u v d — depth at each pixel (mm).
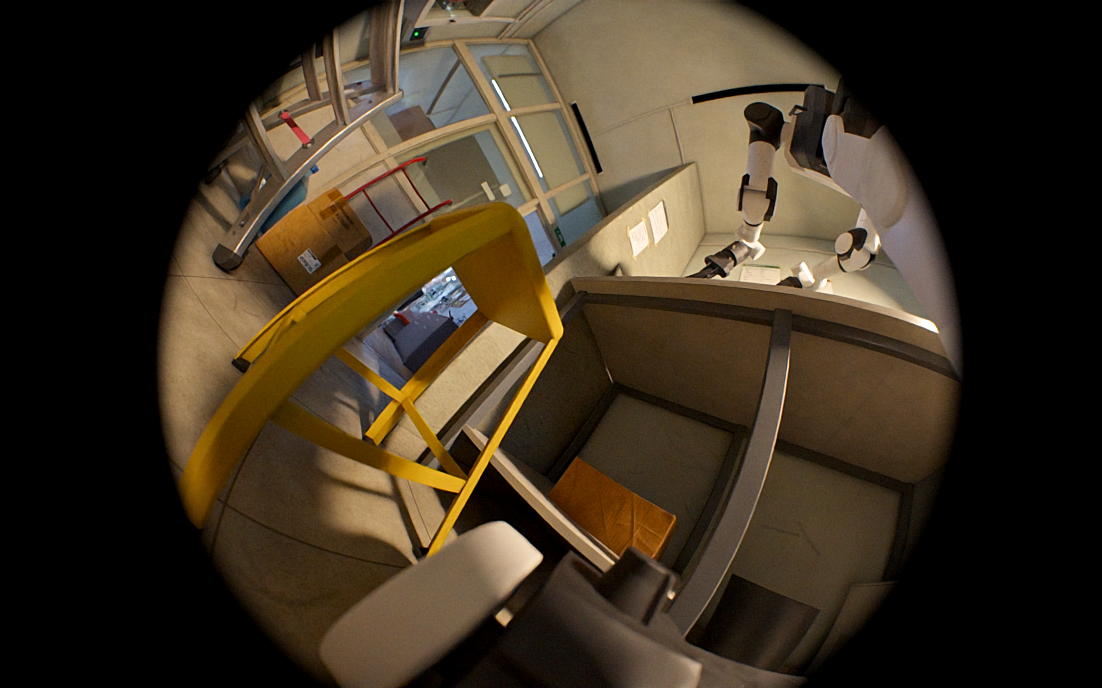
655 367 898
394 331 4156
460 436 592
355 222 791
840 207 972
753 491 240
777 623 187
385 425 466
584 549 290
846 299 286
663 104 1330
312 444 271
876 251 311
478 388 699
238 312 244
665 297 618
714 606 463
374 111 381
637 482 890
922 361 151
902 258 62
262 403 91
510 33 998
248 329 261
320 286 263
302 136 272
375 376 407
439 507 466
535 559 139
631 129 1688
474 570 101
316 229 668
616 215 1004
